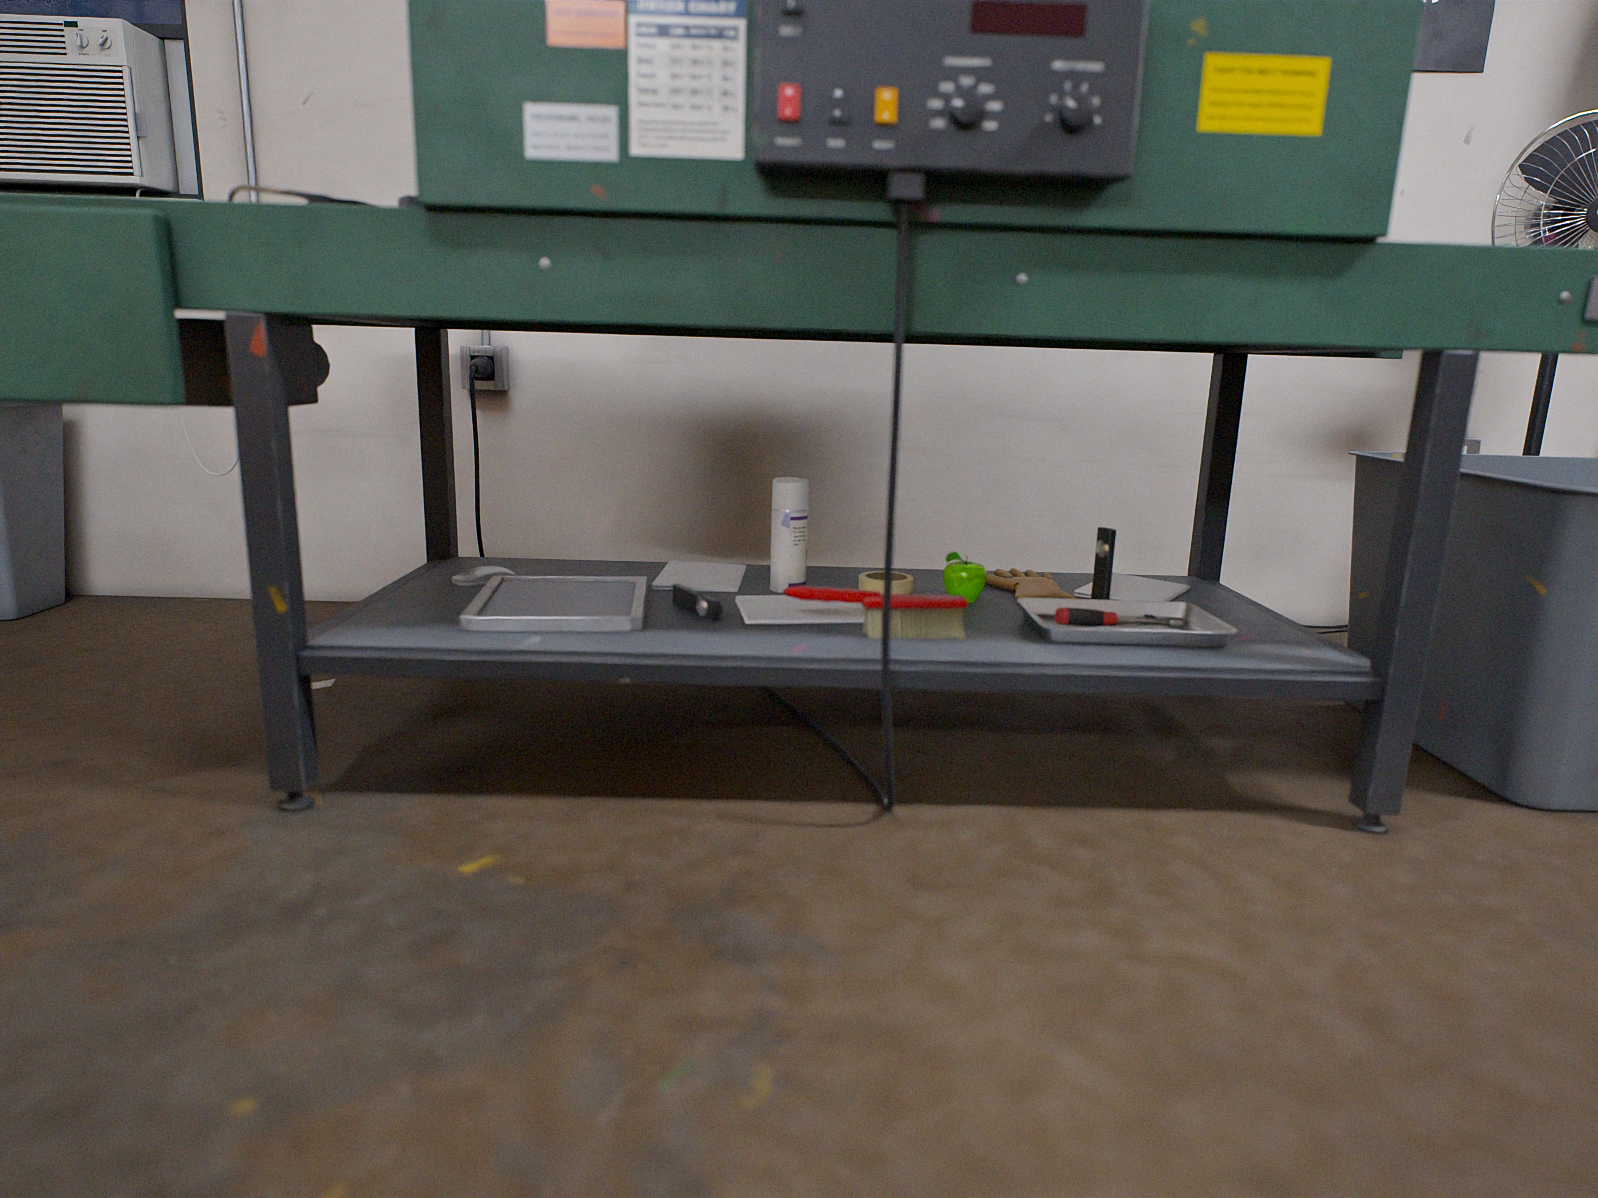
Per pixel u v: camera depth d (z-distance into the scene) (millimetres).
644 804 1500
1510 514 1569
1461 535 1686
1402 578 1397
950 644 1524
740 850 1369
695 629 1563
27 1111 869
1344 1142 881
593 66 1209
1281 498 2617
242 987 1045
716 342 2505
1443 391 1333
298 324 1561
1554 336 1319
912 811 1505
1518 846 1452
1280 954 1163
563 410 2536
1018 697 2038
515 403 2530
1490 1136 893
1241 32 1213
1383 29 1215
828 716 1895
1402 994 1095
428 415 1985
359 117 2376
